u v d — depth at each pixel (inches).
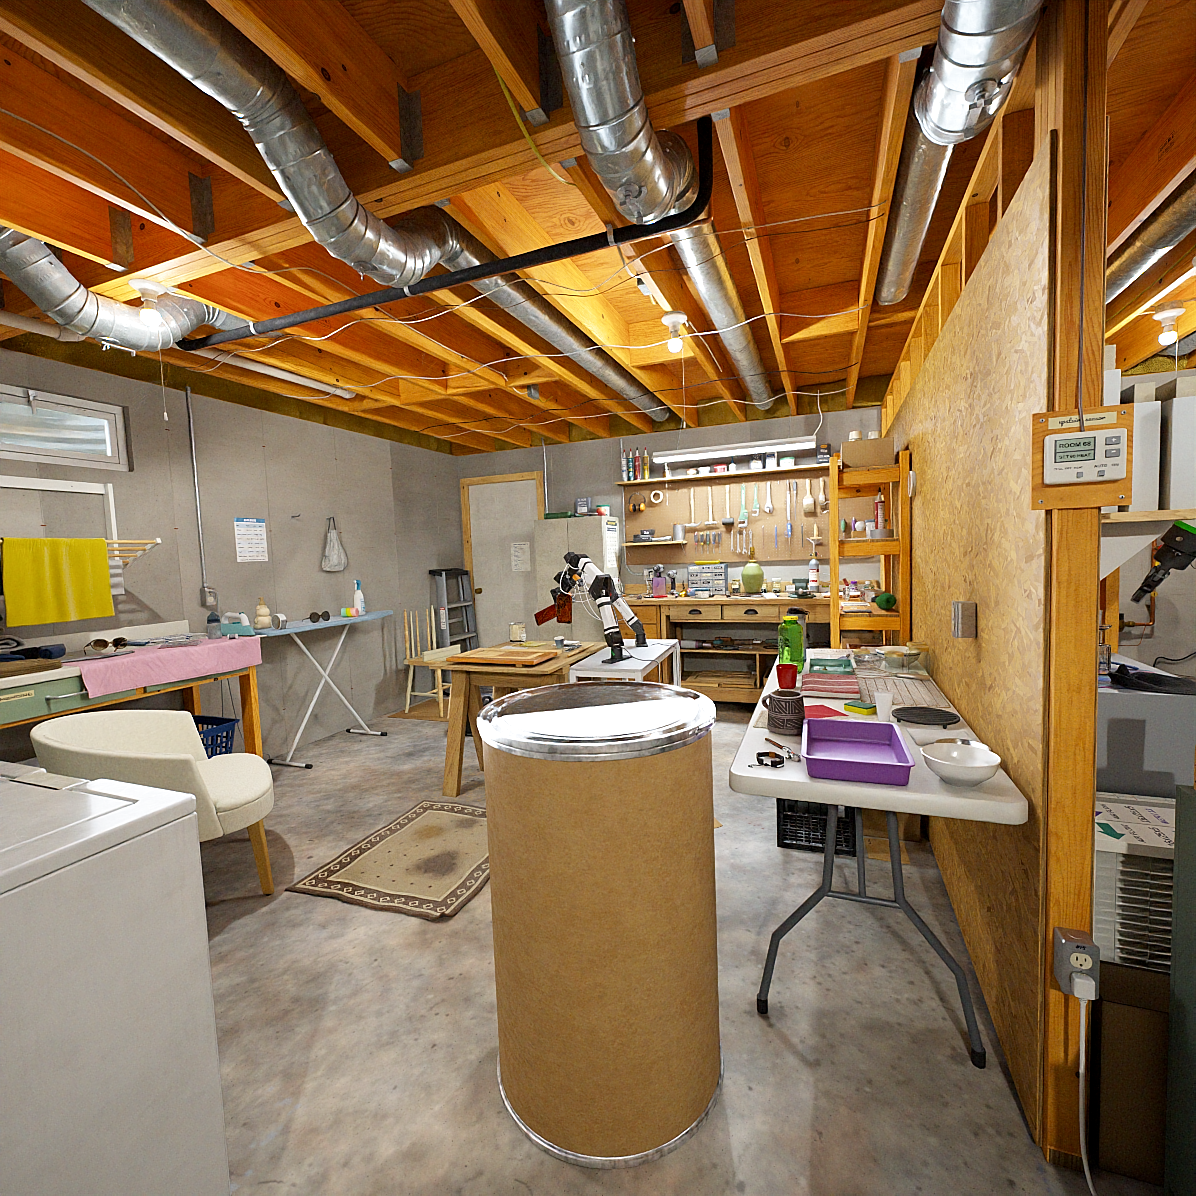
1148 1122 44.50
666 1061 48.29
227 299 92.22
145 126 65.88
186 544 133.09
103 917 32.25
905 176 67.62
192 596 134.21
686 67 50.24
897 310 107.69
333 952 75.33
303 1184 47.25
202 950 37.31
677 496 198.49
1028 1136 48.74
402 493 201.29
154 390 127.11
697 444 195.59
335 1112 53.34
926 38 46.92
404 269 69.24
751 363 132.70
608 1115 47.46
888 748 59.47
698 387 181.06
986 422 59.40
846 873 88.67
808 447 167.82
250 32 44.79
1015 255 49.85
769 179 79.88
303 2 48.46
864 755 57.78
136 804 35.95
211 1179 37.68
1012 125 54.50
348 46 53.04
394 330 104.82
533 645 142.32
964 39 40.47
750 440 189.13
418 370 135.48
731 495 191.77
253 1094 55.50
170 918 35.52
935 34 46.58
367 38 55.28
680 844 48.20
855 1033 59.67
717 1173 46.83
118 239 77.95
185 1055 36.25
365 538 184.86
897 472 112.16
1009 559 52.50
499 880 51.09
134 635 122.11
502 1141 50.08
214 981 70.90
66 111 59.60
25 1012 29.08
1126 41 59.75
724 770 131.75
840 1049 57.85
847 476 115.48
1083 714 43.38
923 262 105.50
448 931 78.65
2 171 67.05
